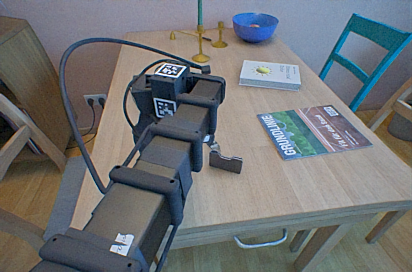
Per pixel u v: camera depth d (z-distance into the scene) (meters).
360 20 1.225
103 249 0.136
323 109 0.819
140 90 0.301
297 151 0.669
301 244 1.139
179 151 0.205
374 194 0.576
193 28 1.415
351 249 1.222
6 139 1.498
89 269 0.128
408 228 1.320
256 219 0.527
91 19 1.303
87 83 1.550
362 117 2.030
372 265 1.174
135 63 1.062
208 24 1.412
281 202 0.555
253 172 0.618
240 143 0.697
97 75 1.524
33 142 1.352
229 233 0.564
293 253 1.200
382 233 1.161
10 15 1.267
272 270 1.141
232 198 0.560
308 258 1.010
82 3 1.250
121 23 1.338
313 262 1.016
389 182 0.603
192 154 0.223
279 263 1.165
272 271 1.138
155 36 1.301
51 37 1.338
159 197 0.169
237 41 1.268
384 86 1.961
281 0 1.383
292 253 1.200
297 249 1.179
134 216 0.159
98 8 1.273
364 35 1.215
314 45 1.611
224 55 1.140
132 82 0.305
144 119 0.341
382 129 1.918
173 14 1.346
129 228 0.153
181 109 0.254
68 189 0.927
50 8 1.252
